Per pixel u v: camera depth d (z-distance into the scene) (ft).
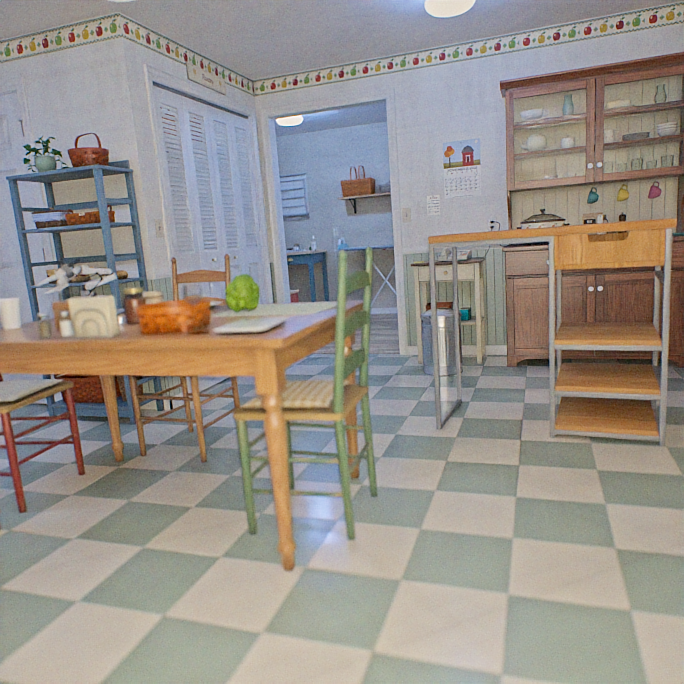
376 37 13.162
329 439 9.639
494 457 8.384
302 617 5.145
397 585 5.509
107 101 11.221
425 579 5.570
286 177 24.723
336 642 4.797
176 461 9.157
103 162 10.881
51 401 11.881
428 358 13.345
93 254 12.044
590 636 4.660
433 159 14.675
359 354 6.773
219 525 6.952
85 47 11.141
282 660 4.639
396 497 7.343
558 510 6.715
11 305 7.377
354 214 24.130
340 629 4.951
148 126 11.554
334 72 15.043
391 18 12.079
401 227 15.277
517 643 4.640
